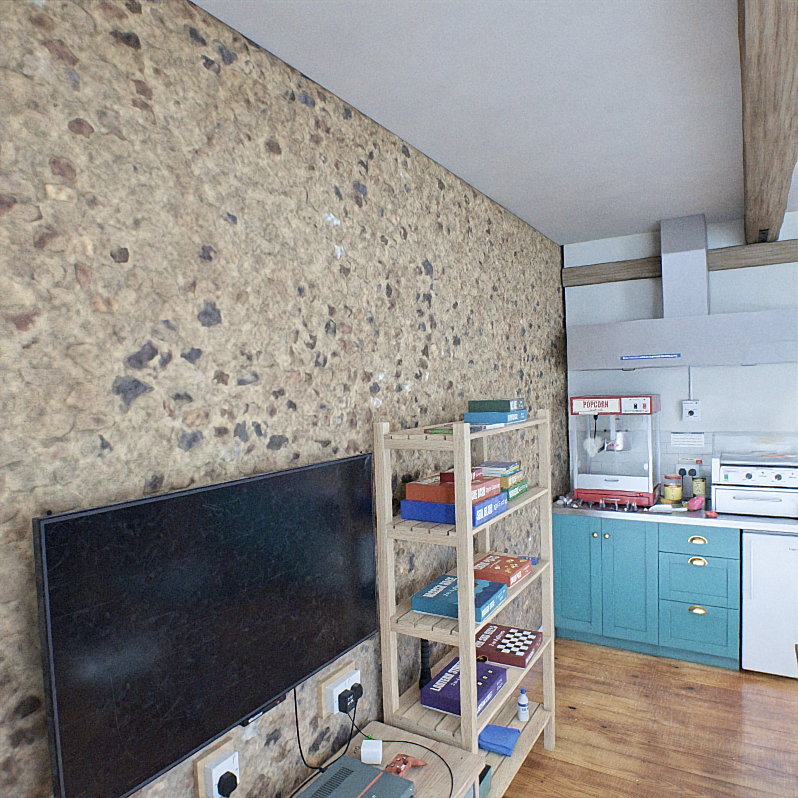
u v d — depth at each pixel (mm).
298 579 1546
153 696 1159
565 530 3746
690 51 1748
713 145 2484
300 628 1548
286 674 1497
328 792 1541
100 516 1075
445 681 2139
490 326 3095
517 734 2434
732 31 1640
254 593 1408
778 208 2857
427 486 2054
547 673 2638
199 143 1467
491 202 3151
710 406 3809
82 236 1198
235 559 1358
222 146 1519
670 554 3403
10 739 1050
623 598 3563
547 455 2607
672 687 3143
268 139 1676
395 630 2028
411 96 2006
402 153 2340
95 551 1064
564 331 4384
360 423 2055
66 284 1172
